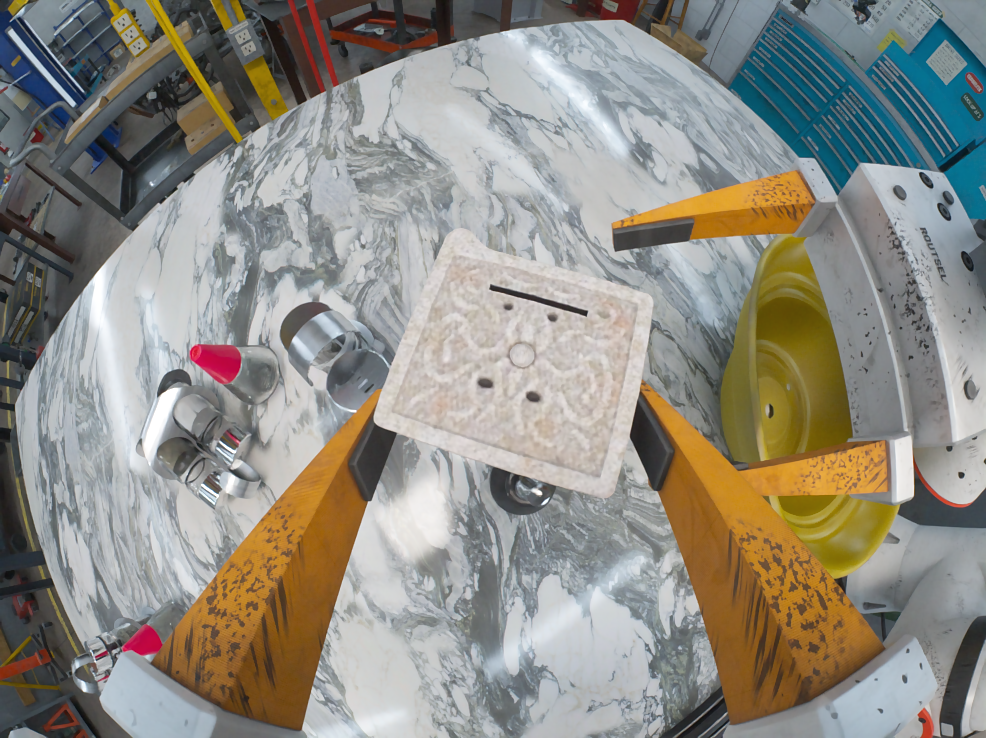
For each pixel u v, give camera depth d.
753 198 0.089
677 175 0.372
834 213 0.077
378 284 0.315
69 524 0.221
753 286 0.188
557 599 0.258
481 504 0.275
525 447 0.077
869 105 0.659
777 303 0.264
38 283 0.852
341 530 0.063
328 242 0.324
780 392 0.298
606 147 0.374
